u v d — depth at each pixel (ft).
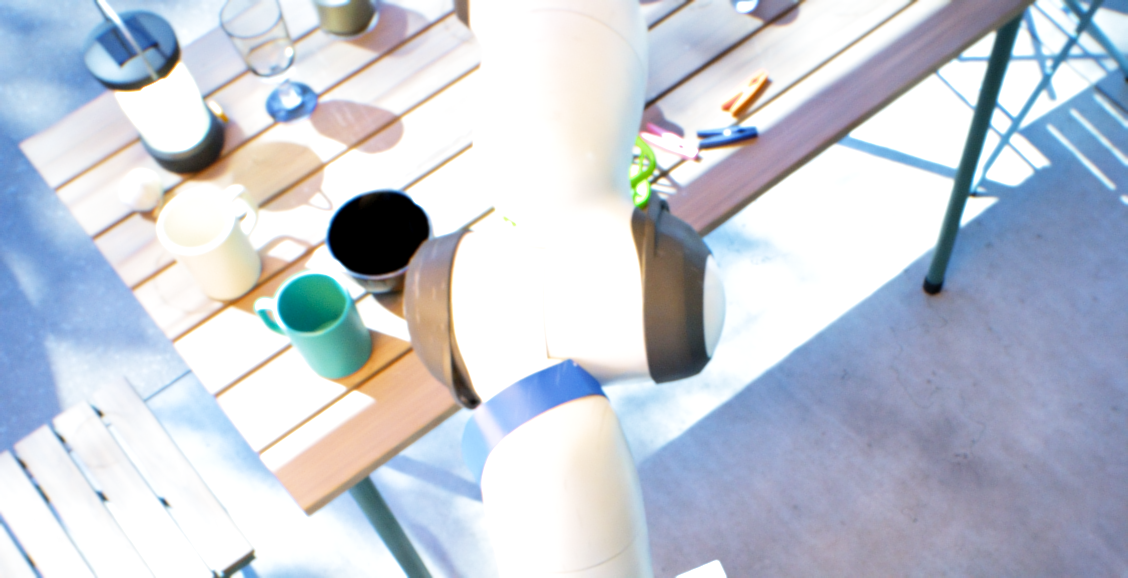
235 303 4.560
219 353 4.450
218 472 6.963
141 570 5.106
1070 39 6.617
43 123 7.921
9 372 7.260
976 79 7.737
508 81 2.437
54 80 8.045
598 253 2.519
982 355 7.032
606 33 2.497
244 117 4.832
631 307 2.521
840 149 7.587
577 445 2.509
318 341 4.131
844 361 7.054
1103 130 7.558
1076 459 6.776
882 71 4.785
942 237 6.699
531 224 2.530
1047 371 6.978
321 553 6.759
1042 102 7.653
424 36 4.942
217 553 5.119
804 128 4.702
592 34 2.475
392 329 4.456
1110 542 6.594
